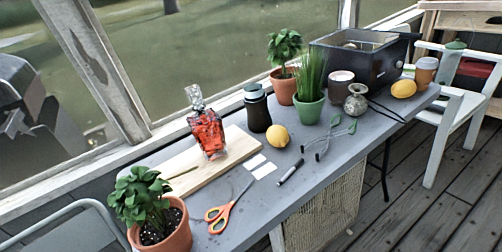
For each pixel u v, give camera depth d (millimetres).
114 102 794
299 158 742
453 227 1176
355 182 1050
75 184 797
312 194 655
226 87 1097
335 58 966
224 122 1002
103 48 715
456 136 1671
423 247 1127
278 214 593
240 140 845
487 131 1657
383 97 940
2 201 761
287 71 957
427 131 1764
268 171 719
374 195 1403
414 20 1677
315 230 1038
